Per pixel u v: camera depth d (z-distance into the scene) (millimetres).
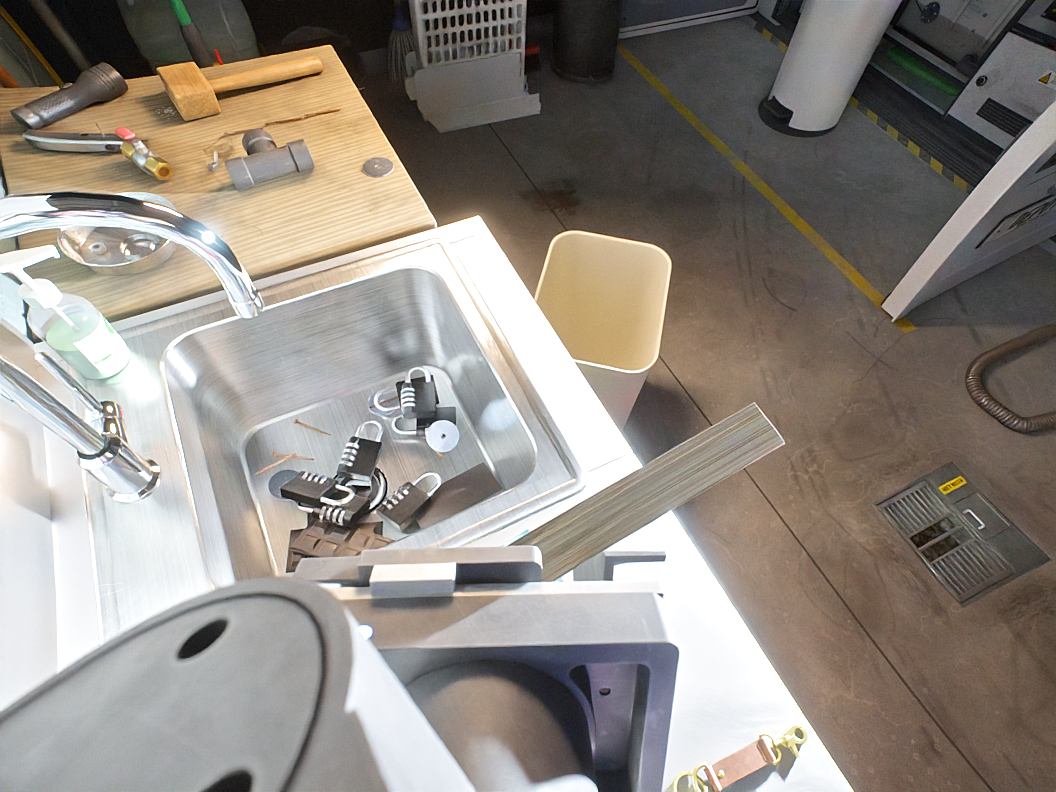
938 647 1492
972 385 1878
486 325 843
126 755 66
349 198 1002
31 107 1032
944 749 1382
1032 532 1665
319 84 1169
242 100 1130
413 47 2563
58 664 601
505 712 143
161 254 880
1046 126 1495
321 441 994
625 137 2534
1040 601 1568
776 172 2451
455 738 137
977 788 1353
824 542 1620
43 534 649
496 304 868
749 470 1725
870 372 1930
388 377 1063
